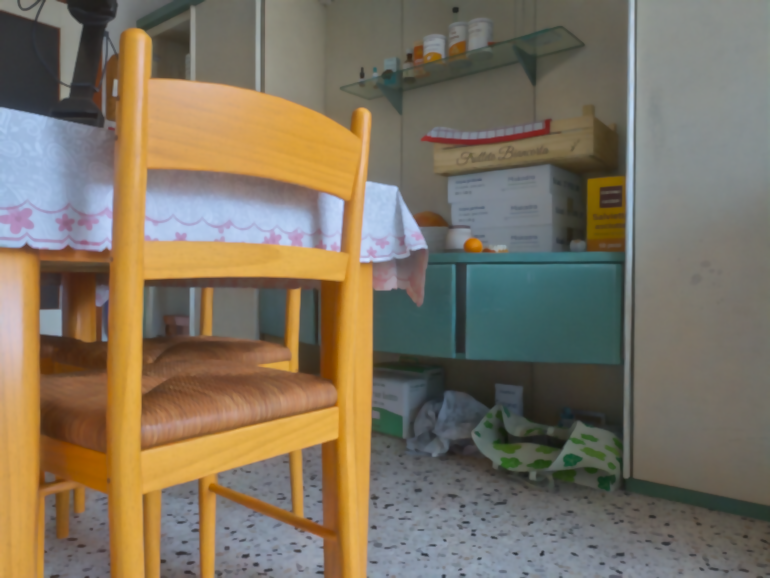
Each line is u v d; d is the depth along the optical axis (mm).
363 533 1093
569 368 2269
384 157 2840
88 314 1782
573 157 1933
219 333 2988
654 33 1682
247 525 1480
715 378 1588
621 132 2143
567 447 1697
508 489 1748
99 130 688
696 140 1615
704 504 1612
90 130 680
